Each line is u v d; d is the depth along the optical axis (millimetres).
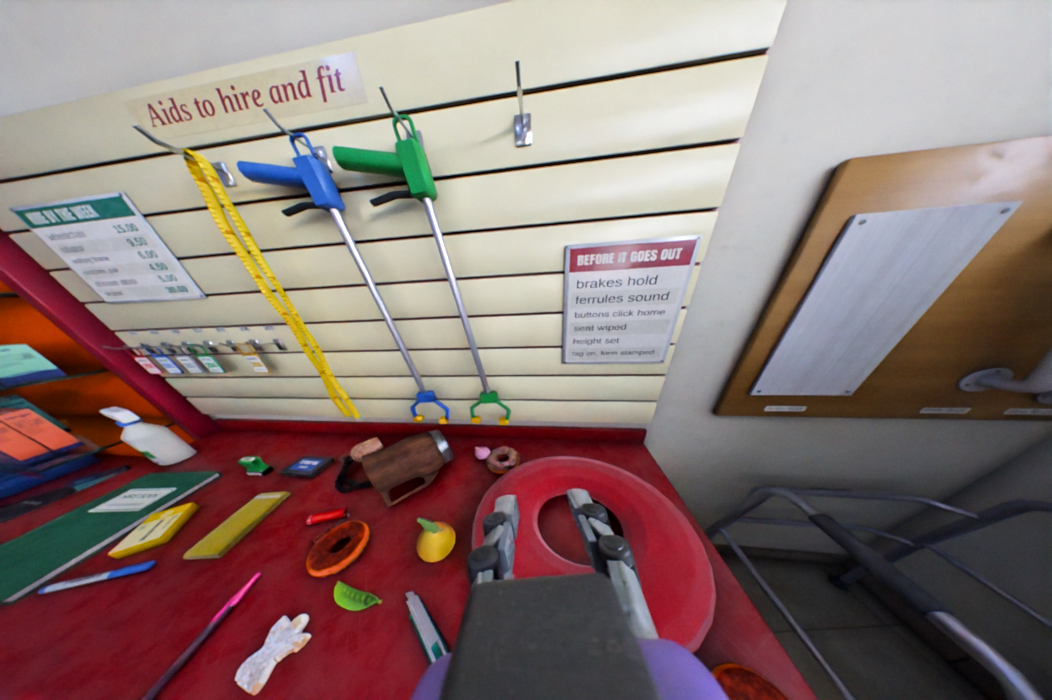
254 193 397
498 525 110
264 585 349
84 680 267
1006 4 243
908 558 703
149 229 447
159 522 442
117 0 309
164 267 487
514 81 296
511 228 392
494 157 338
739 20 254
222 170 381
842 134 303
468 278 444
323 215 404
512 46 281
